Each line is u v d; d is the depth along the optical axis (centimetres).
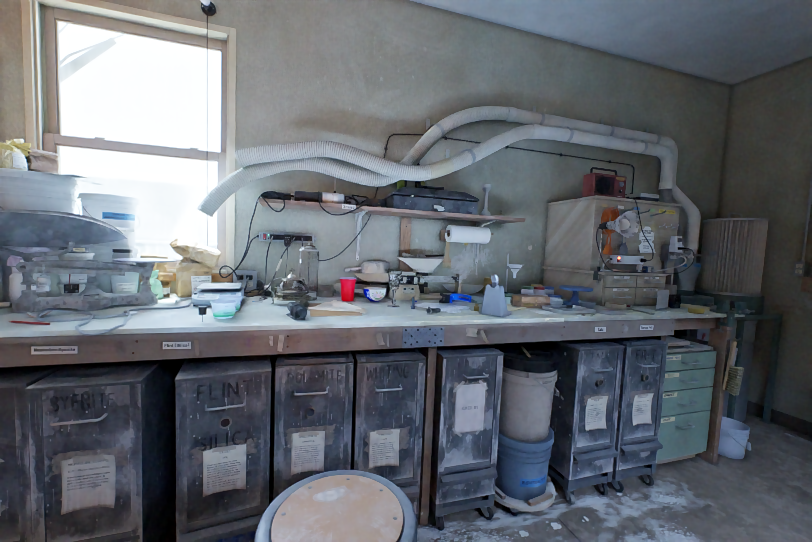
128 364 120.3
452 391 147.7
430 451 151.5
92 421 101.9
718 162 298.9
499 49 230.4
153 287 162.5
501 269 244.2
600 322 168.8
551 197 251.7
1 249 122.4
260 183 194.3
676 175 285.8
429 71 217.6
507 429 163.4
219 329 119.0
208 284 167.0
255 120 191.0
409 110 215.9
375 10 205.1
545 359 157.8
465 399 149.6
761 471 203.3
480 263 239.0
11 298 136.2
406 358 136.9
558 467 175.7
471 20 223.1
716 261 267.8
